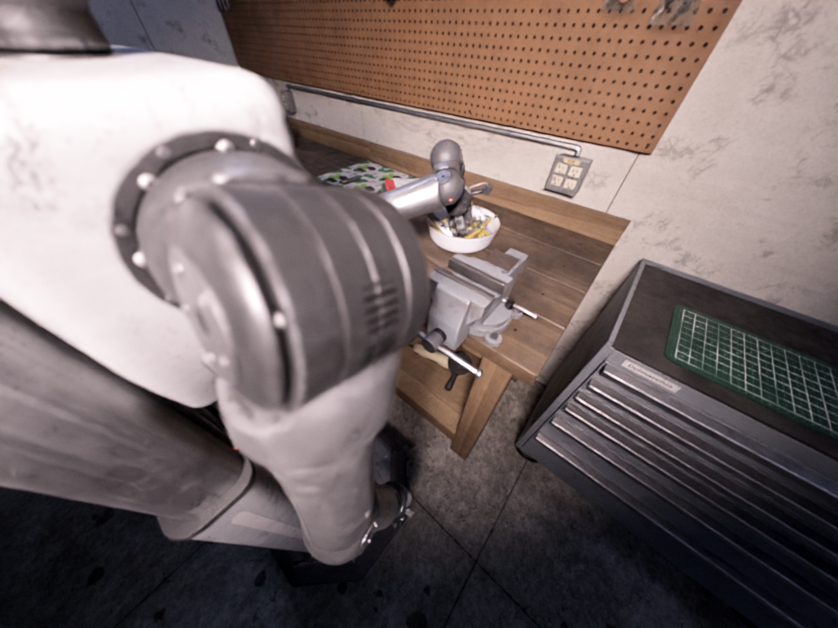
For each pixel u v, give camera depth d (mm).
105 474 250
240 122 159
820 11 513
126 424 245
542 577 1013
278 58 1476
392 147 1339
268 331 93
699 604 977
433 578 1002
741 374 588
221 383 158
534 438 1056
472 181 1143
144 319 171
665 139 732
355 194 142
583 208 932
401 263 136
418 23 942
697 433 613
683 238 820
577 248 916
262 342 94
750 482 566
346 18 1101
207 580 981
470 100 970
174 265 111
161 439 280
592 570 1031
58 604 930
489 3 793
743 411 532
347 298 110
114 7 1343
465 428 1067
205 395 261
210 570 999
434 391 1310
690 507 731
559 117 833
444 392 1308
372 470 267
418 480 1220
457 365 1306
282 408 129
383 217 136
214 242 91
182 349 202
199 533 371
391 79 1120
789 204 659
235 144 161
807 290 716
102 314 155
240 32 1559
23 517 1087
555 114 835
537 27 755
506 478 1236
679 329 675
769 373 592
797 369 602
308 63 1359
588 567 1037
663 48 637
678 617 954
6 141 107
